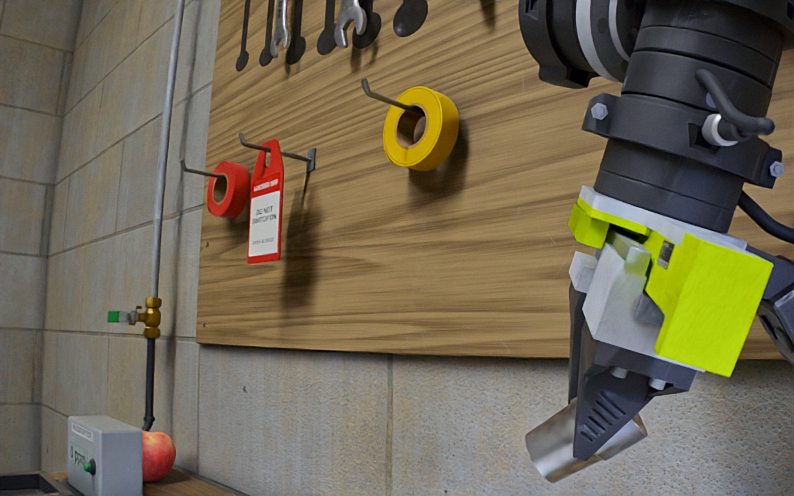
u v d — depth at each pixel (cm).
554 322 52.1
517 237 55.8
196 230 104.5
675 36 20.5
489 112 59.5
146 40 135.4
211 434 94.5
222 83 100.4
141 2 142.6
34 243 175.7
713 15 19.7
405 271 65.4
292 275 79.9
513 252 55.9
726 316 15.1
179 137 114.2
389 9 71.8
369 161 71.4
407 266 65.3
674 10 20.6
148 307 101.9
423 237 64.1
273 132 87.0
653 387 21.6
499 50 59.3
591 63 25.6
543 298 53.2
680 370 19.5
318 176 78.1
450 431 60.9
